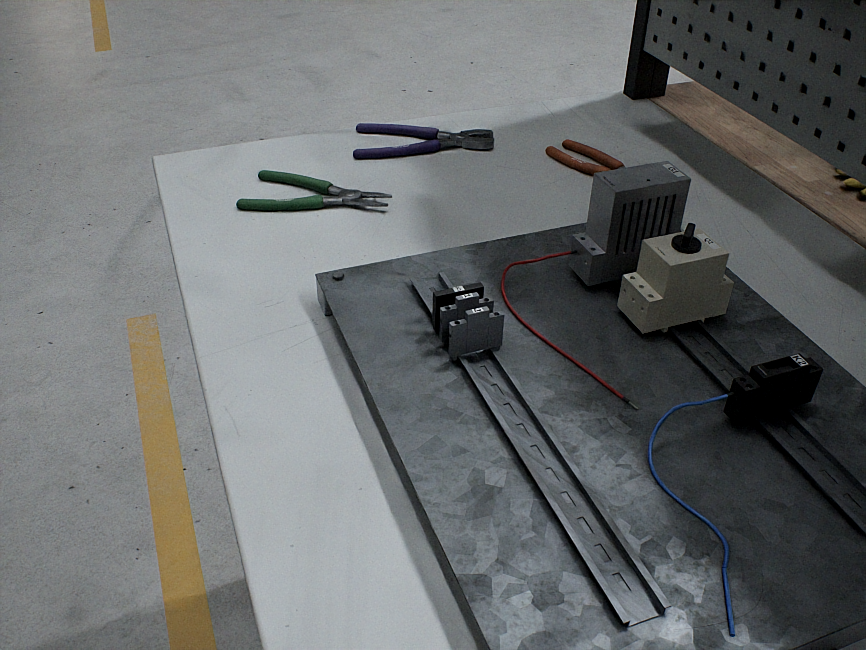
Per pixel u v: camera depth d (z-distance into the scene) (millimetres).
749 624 512
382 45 4061
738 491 600
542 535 567
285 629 542
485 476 609
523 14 4501
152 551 1645
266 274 876
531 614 517
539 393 683
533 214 984
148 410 1970
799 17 988
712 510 585
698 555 554
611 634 506
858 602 524
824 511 585
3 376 2060
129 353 2140
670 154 1121
